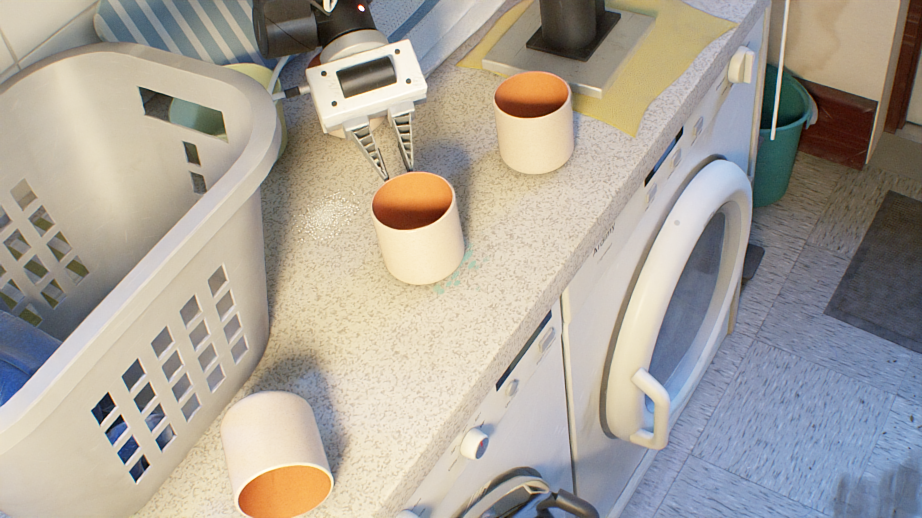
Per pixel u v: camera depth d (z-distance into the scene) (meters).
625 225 1.157
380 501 0.777
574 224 0.956
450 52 1.153
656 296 1.258
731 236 1.537
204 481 0.810
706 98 1.261
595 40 1.120
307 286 0.947
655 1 1.196
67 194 0.903
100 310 0.628
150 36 1.067
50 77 0.851
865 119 2.104
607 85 1.076
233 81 0.783
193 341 0.912
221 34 1.127
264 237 1.001
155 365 0.723
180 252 0.662
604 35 1.125
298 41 0.948
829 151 2.227
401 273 0.913
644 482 1.754
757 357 1.904
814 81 2.154
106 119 0.886
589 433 1.347
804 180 2.214
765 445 1.769
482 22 1.185
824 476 1.707
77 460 0.680
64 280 0.920
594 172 1.002
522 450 1.139
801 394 1.831
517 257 0.937
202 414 0.823
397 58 0.955
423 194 0.938
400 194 0.933
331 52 0.945
